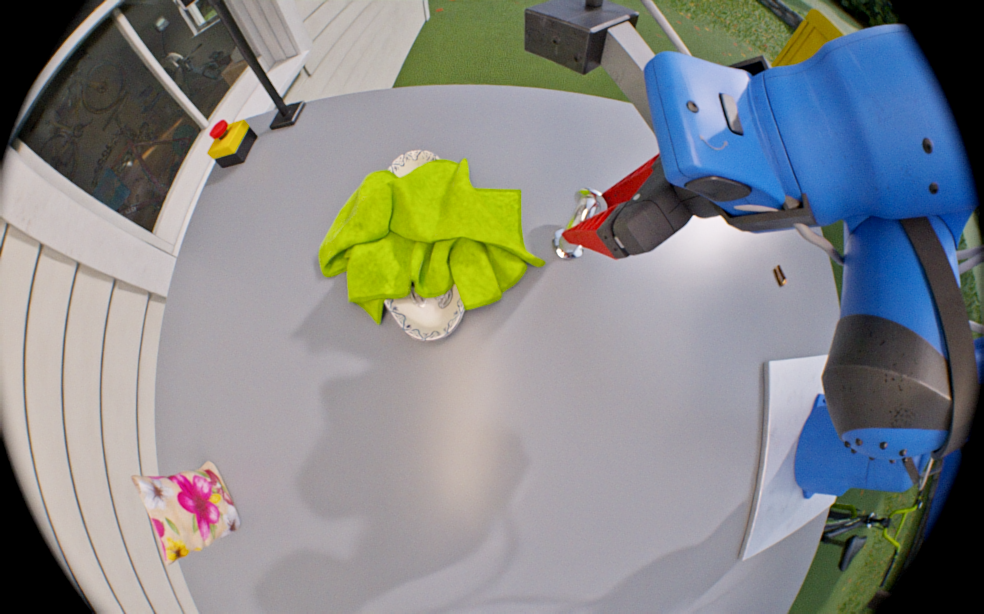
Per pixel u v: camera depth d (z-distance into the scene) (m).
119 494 0.184
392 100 0.412
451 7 1.952
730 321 0.319
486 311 0.323
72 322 0.161
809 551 0.195
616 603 0.226
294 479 0.271
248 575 0.219
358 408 0.296
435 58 1.675
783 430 0.264
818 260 0.347
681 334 0.316
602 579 0.239
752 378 0.299
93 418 0.180
